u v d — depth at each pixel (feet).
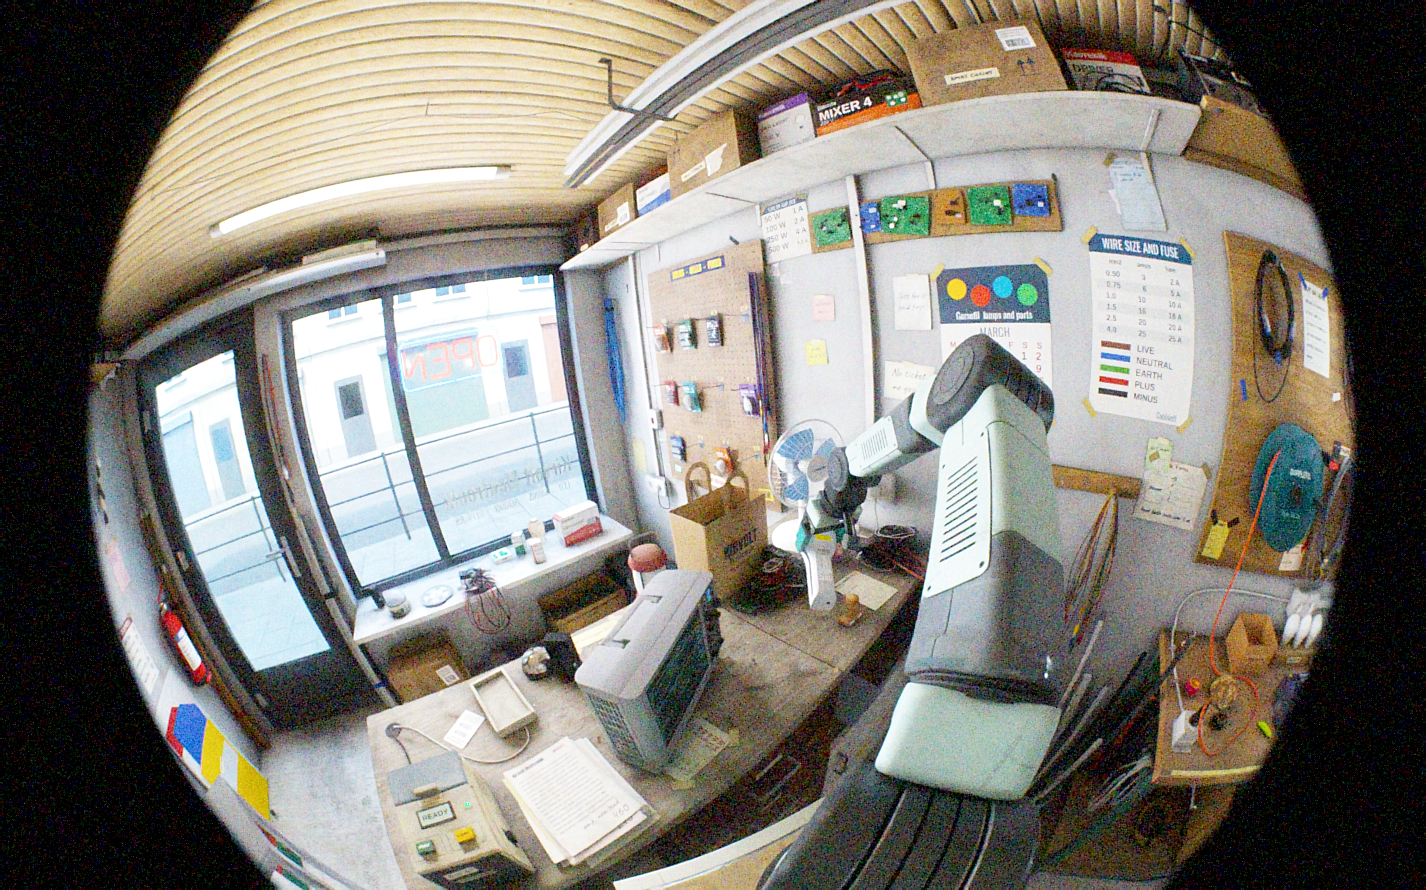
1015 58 1.147
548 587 6.790
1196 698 0.778
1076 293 2.044
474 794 1.065
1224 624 0.998
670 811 1.380
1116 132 1.102
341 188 2.176
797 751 2.083
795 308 4.071
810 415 4.296
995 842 0.229
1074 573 2.417
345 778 2.351
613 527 7.074
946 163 2.459
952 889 0.187
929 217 2.734
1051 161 1.795
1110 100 0.830
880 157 2.614
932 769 0.401
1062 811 1.585
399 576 5.034
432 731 1.662
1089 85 0.973
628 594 7.165
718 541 3.072
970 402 0.898
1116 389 1.961
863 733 3.141
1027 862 0.167
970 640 0.483
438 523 5.586
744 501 3.669
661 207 3.883
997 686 0.411
